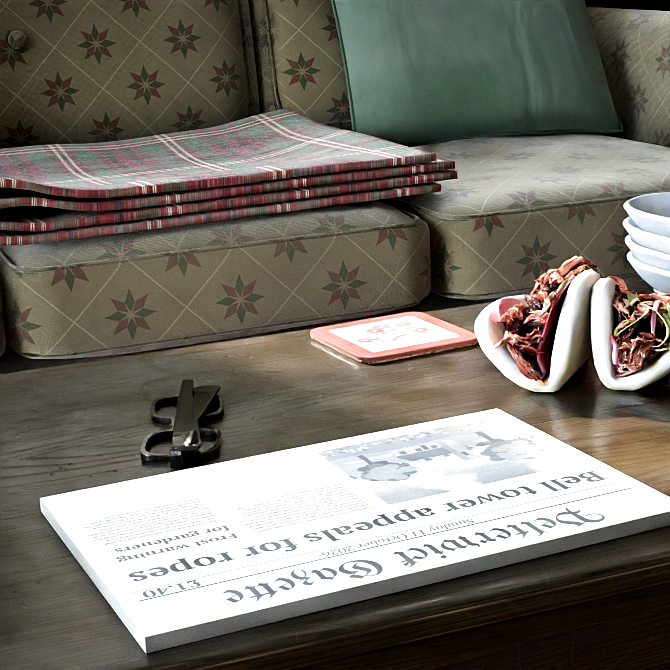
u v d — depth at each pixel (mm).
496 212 1684
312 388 1007
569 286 981
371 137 1822
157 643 644
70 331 1520
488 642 697
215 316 1575
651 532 744
